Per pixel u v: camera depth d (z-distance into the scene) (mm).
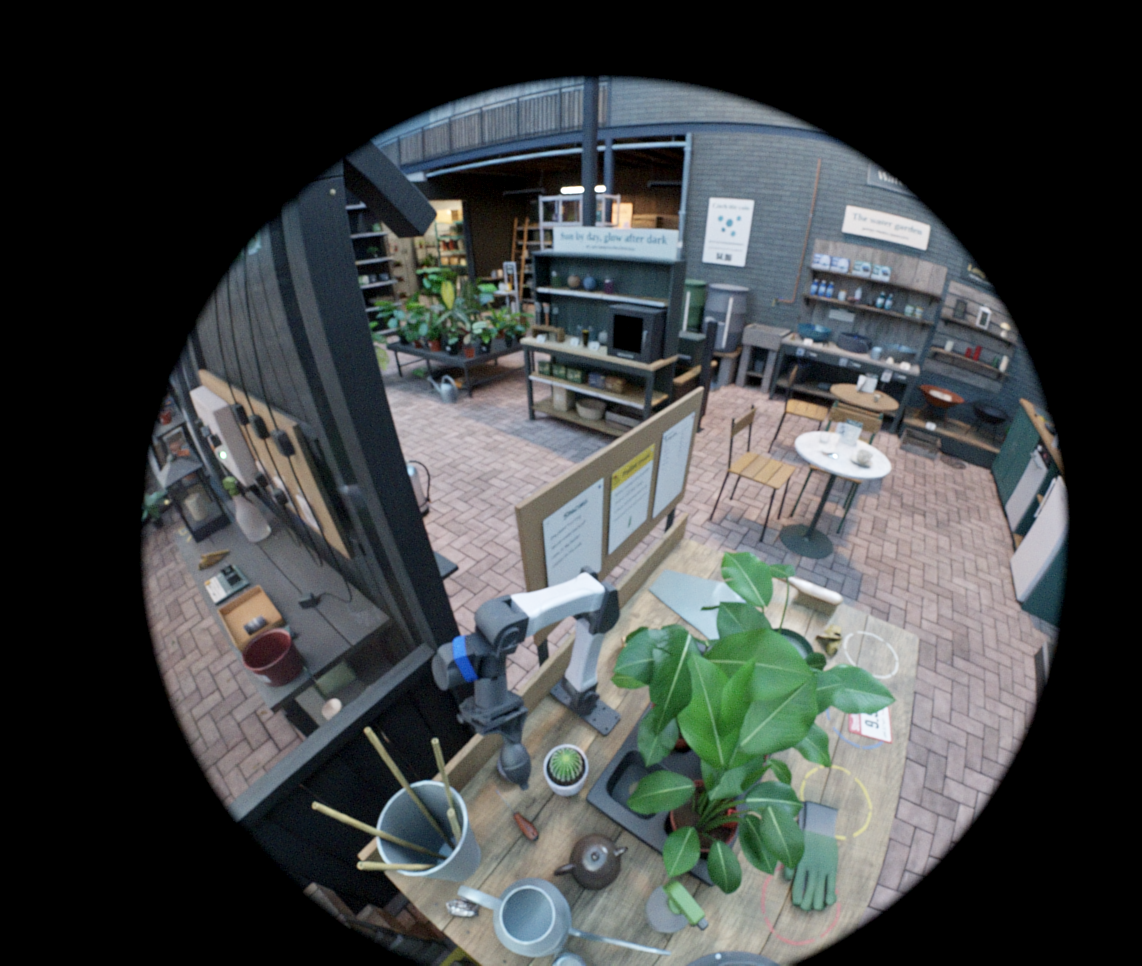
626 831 845
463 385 5161
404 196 501
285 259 529
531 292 10388
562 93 5484
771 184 4337
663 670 629
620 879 770
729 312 4982
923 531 3080
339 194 428
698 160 4608
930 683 2003
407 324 5299
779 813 598
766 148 4107
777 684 653
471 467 3643
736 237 4907
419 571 817
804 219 4369
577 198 5258
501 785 913
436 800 710
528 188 9155
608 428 3987
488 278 9290
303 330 604
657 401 3667
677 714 645
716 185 4681
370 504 717
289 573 1200
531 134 5655
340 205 438
